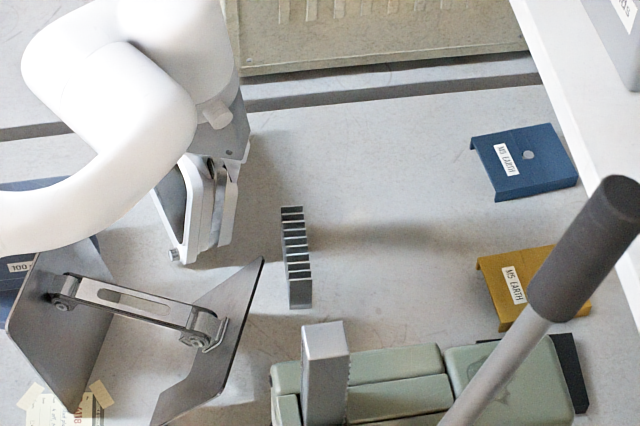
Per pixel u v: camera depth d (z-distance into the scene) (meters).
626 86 0.644
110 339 1.063
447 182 1.196
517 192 1.178
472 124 1.249
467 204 1.179
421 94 1.303
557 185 1.189
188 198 1.034
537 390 0.727
